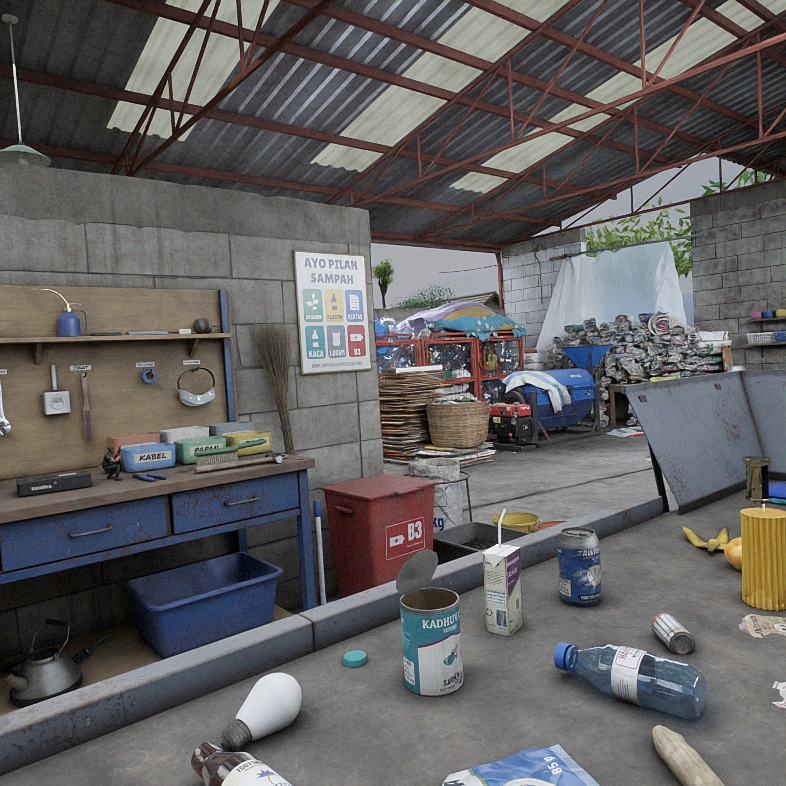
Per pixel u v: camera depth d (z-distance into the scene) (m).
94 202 2.537
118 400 2.574
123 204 2.608
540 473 6.182
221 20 4.966
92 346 2.512
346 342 3.298
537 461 6.862
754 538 0.943
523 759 0.614
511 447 7.656
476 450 6.979
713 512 1.484
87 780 0.634
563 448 7.653
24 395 2.364
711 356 8.882
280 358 2.972
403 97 6.501
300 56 5.400
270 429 3.037
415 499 2.922
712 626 0.893
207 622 2.288
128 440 2.438
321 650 0.891
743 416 1.860
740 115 8.264
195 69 4.800
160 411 2.681
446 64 6.047
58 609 2.460
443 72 6.156
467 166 8.213
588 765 0.612
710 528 1.359
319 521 2.711
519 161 8.509
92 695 0.721
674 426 1.618
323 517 3.226
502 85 6.575
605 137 7.603
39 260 2.415
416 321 9.357
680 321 8.926
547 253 10.918
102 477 2.242
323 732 0.692
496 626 0.911
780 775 0.582
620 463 6.458
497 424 7.895
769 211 8.162
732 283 8.586
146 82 5.498
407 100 6.528
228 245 2.899
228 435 2.653
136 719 0.740
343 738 0.679
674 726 0.666
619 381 9.317
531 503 4.987
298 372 3.133
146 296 2.643
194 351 2.744
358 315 3.346
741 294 8.508
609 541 1.310
